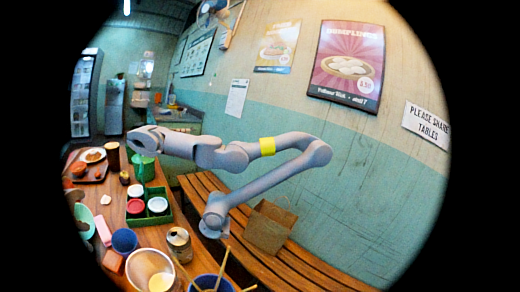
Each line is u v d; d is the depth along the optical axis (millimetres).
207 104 1352
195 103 1559
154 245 280
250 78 930
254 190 370
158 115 1184
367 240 453
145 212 372
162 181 575
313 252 661
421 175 296
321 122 633
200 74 1435
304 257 635
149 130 310
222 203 379
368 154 486
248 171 998
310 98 660
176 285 151
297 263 591
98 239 170
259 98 888
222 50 1159
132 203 326
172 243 232
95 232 180
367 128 483
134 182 484
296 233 747
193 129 1340
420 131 298
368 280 377
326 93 588
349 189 548
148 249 173
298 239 737
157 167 662
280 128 798
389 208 400
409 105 325
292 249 691
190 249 266
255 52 881
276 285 450
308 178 696
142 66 2234
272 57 784
